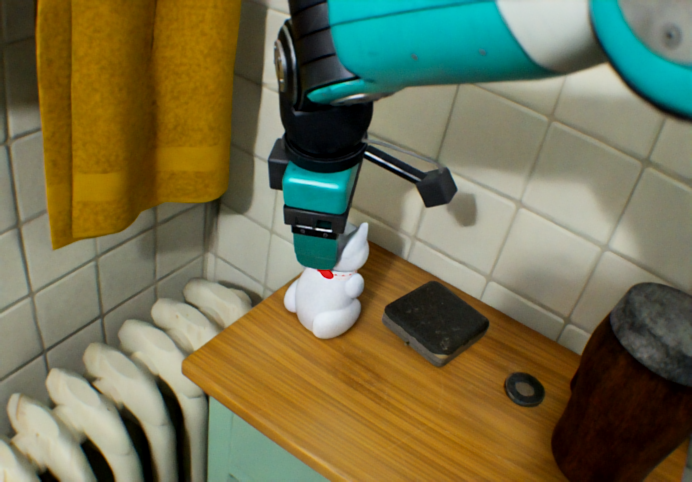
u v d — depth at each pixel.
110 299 0.832
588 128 0.574
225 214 0.936
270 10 0.726
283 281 0.925
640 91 0.189
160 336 0.754
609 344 0.464
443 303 0.663
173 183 0.696
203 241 0.973
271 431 0.514
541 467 0.526
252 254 0.940
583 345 0.680
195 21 0.586
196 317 0.795
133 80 0.557
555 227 0.641
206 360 0.559
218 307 0.831
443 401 0.574
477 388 0.596
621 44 0.182
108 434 0.637
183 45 0.597
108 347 0.727
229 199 0.916
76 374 0.683
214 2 0.585
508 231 0.676
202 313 0.812
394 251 0.781
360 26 0.300
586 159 0.589
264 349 0.586
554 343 0.673
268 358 0.577
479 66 0.261
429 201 0.486
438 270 0.755
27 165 0.602
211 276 1.025
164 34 0.580
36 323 0.718
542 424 0.570
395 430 0.536
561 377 0.629
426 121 0.676
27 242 0.650
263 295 0.967
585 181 0.600
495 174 0.656
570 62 0.229
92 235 0.616
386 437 0.527
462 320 0.646
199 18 0.586
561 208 0.628
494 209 0.675
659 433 0.437
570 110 0.577
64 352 0.791
